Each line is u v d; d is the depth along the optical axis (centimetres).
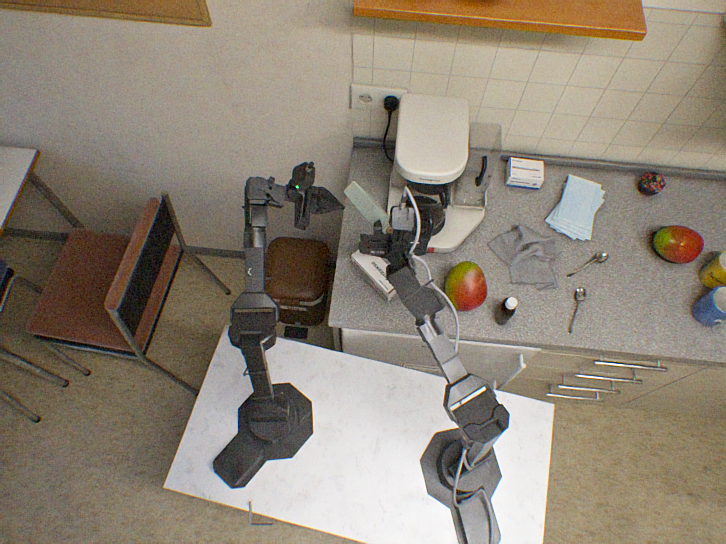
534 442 142.3
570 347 135.6
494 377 168.0
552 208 153.1
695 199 155.4
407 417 144.5
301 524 132.5
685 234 137.2
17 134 177.1
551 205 153.5
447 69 132.8
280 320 229.0
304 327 230.6
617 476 206.3
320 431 142.4
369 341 148.0
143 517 196.8
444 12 97.4
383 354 157.8
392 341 145.9
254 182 113.2
